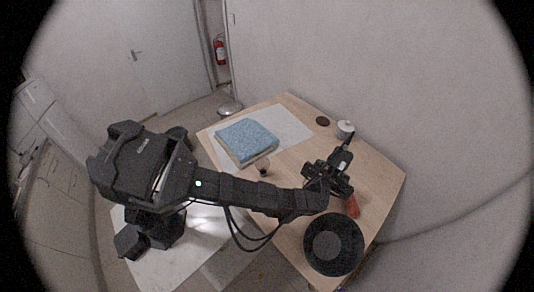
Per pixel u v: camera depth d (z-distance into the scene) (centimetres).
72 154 79.0
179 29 132.3
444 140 34.3
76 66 70.8
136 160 13.3
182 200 15.6
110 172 10.4
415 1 19.6
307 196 26.7
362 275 72.0
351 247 33.8
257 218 42.5
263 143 57.0
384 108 50.2
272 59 85.5
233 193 19.8
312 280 31.2
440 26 18.6
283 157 57.0
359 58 47.3
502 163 15.1
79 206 70.6
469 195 28.9
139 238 31.4
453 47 18.9
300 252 36.3
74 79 76.3
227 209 17.8
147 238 34.9
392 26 30.7
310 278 31.6
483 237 16.1
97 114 124.6
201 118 187.4
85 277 37.1
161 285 27.3
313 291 76.4
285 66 80.9
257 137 58.9
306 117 72.9
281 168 53.9
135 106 165.0
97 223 87.0
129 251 28.5
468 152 27.0
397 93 42.8
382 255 72.9
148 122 185.6
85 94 98.1
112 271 64.1
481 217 21.4
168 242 35.5
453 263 22.4
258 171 52.9
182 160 17.3
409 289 32.3
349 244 34.8
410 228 60.8
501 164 15.5
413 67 33.3
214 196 17.9
